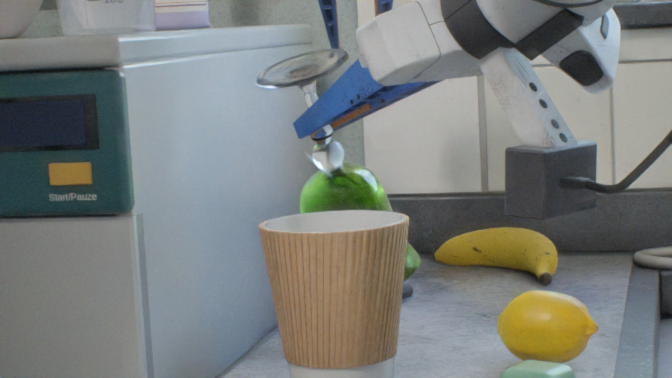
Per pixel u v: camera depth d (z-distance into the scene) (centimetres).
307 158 139.2
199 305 107.0
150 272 97.2
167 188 100.8
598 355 98.6
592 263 134.1
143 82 96.8
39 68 94.3
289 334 93.4
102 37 92.8
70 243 95.4
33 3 138.9
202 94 108.8
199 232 107.3
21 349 97.4
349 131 148.4
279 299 93.5
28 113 94.3
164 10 123.1
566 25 88.1
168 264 100.7
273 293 94.3
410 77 94.2
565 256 138.7
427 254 146.0
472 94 144.1
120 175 93.5
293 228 98.6
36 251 96.1
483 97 144.2
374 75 93.1
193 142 106.5
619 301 116.2
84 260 95.4
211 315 109.6
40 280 96.4
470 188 145.4
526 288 123.8
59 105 93.7
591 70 92.3
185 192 104.5
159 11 123.2
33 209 95.3
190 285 105.1
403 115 146.1
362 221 99.2
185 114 104.9
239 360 104.1
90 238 95.0
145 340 96.0
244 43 119.7
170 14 123.3
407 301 120.9
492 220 144.2
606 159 141.8
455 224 145.2
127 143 93.7
